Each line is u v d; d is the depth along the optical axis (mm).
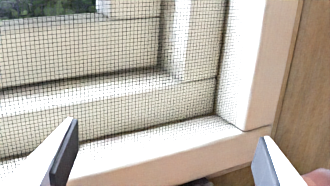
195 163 249
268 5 220
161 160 232
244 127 260
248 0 238
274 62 245
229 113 259
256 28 229
